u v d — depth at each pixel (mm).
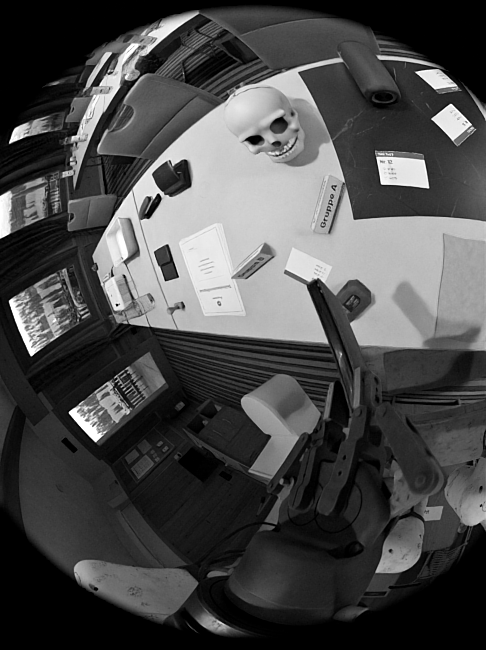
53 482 765
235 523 1313
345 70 116
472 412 297
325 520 58
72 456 1543
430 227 241
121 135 328
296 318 525
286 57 184
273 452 1463
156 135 414
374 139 210
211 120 336
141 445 2497
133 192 645
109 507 1320
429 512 342
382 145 209
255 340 1756
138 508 1422
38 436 1140
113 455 2170
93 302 2327
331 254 393
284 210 398
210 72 589
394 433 66
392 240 303
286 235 428
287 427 1427
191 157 433
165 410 3178
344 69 114
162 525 1244
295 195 367
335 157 277
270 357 1756
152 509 1450
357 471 70
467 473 121
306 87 192
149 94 204
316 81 170
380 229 307
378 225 306
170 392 3304
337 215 343
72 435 1659
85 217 1049
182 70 580
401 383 892
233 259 544
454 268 239
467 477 110
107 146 343
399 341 385
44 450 1073
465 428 315
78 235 1772
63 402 1651
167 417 3128
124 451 2362
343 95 172
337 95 178
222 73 583
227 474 1938
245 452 1808
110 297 1133
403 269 315
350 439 87
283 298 518
